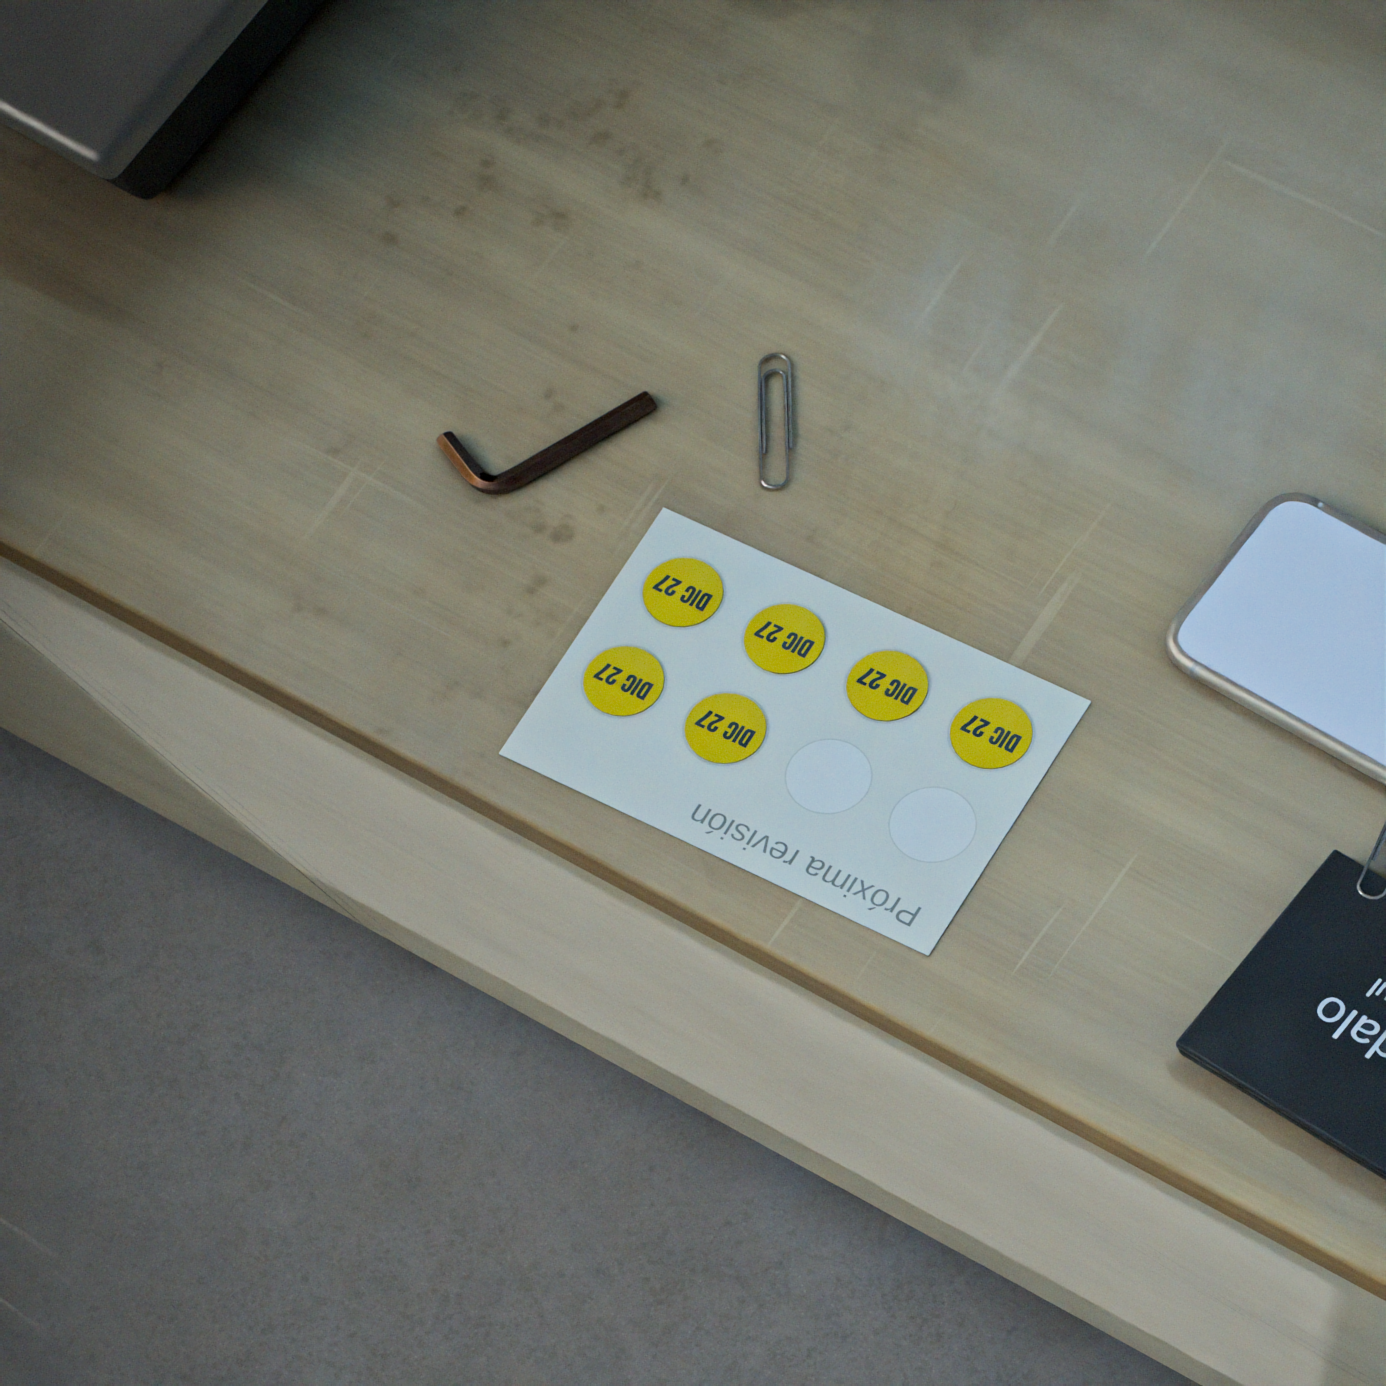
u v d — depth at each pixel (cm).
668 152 110.4
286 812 148.9
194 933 200.3
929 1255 193.2
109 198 111.4
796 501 107.5
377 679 107.2
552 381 109.0
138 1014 199.5
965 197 109.3
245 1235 196.2
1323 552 105.1
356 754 114.3
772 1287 193.4
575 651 106.9
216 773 149.0
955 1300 192.6
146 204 111.3
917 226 109.2
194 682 119.8
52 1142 198.2
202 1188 197.0
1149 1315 157.5
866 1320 192.7
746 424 108.2
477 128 111.1
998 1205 145.5
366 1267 195.3
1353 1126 100.5
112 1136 198.0
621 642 106.8
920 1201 165.4
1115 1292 155.5
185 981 199.7
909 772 105.3
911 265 109.0
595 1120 196.2
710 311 109.1
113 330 110.4
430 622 107.5
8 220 111.5
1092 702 105.5
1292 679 104.3
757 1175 194.9
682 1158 195.4
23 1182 197.8
